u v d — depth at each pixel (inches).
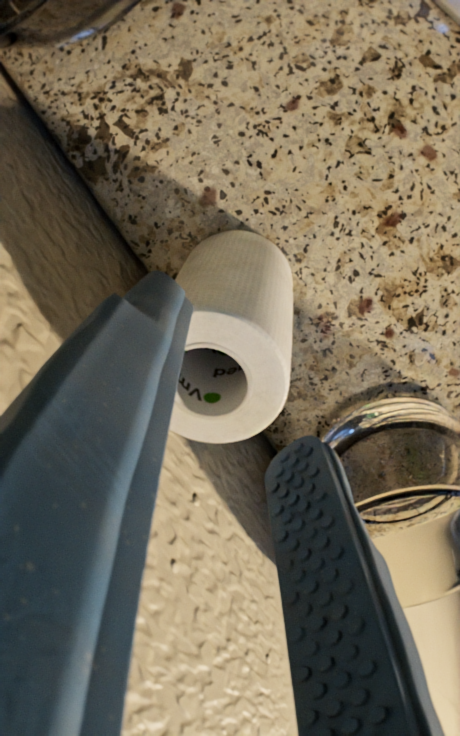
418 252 6.72
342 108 5.70
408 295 7.13
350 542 2.97
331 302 7.41
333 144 6.03
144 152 6.44
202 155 6.38
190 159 6.43
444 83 5.17
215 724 4.56
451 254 6.63
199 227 7.02
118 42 5.44
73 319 5.76
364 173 6.20
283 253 7.08
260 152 6.25
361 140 5.93
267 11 4.99
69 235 6.34
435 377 7.87
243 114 5.96
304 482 3.89
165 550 5.50
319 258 7.04
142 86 5.84
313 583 2.87
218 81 5.71
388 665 1.99
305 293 7.39
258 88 5.71
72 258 6.22
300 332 7.78
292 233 6.88
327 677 2.19
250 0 4.91
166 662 4.52
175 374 2.37
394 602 2.63
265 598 7.02
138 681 4.03
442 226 6.41
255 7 4.97
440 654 18.50
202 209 6.85
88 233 6.83
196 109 5.99
